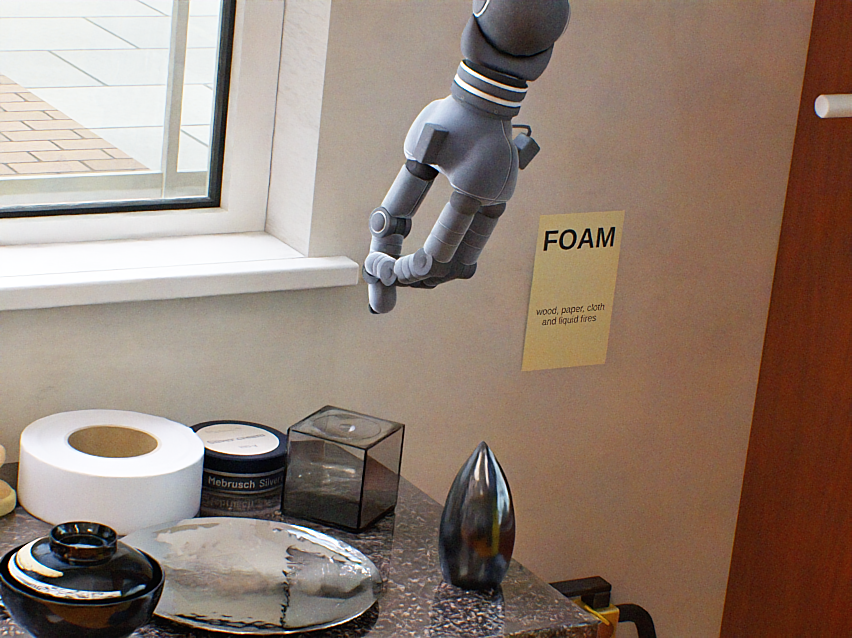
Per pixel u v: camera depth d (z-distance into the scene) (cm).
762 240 258.5
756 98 252.2
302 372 235.1
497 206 207.2
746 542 267.7
